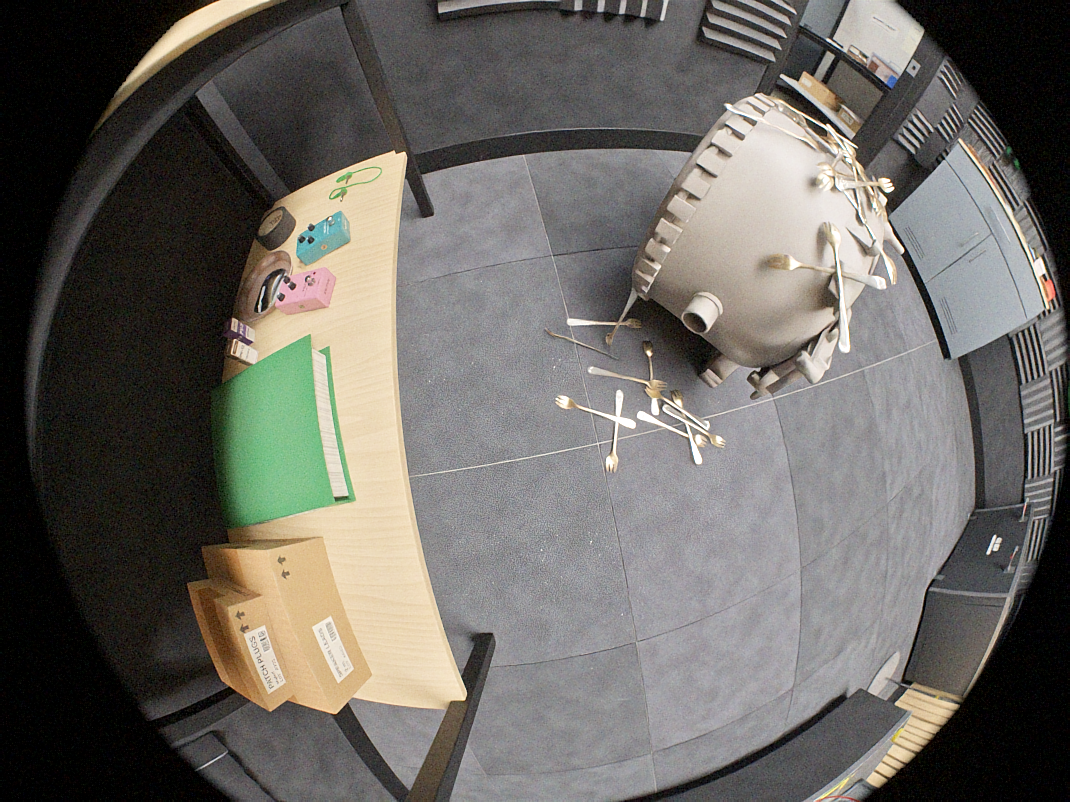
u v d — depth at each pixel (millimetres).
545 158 912
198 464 374
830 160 267
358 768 295
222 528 392
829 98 894
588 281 782
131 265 185
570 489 658
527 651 560
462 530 633
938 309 733
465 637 566
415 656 341
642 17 413
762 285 373
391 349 461
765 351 445
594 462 673
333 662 264
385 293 485
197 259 385
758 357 471
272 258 500
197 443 383
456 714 283
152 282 255
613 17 422
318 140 606
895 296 834
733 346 504
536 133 834
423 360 727
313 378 389
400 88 554
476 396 707
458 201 857
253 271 485
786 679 489
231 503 333
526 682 535
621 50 537
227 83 227
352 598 361
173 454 309
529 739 476
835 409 702
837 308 303
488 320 753
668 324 755
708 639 557
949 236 508
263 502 339
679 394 701
